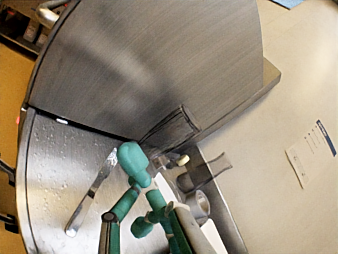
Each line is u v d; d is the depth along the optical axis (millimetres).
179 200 428
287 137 463
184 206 89
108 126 331
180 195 454
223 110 496
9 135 520
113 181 278
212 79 334
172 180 477
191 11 175
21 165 114
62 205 150
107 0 121
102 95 251
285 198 384
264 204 434
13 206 316
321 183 285
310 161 358
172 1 153
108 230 71
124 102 290
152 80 272
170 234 90
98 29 151
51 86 180
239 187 529
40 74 151
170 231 90
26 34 699
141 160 111
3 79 541
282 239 301
